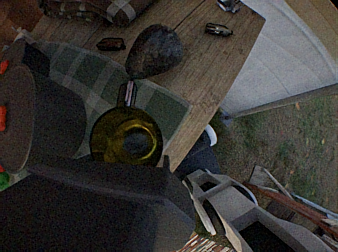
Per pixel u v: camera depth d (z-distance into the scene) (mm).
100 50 167
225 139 849
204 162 739
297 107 663
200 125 171
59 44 169
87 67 173
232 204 254
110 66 169
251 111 516
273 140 780
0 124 82
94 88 179
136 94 167
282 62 200
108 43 152
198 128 172
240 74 402
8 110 87
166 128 176
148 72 134
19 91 84
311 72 134
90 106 184
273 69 252
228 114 812
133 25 151
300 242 73
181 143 179
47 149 119
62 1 98
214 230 265
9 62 113
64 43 167
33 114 84
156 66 121
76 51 169
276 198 494
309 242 61
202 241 1022
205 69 154
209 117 167
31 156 99
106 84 175
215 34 132
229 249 1012
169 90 168
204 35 141
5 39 137
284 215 637
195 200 376
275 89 312
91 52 167
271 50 198
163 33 88
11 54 113
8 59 115
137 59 117
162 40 91
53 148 129
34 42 174
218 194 322
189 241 1039
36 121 89
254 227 189
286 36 122
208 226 283
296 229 92
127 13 122
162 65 119
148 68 126
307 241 65
